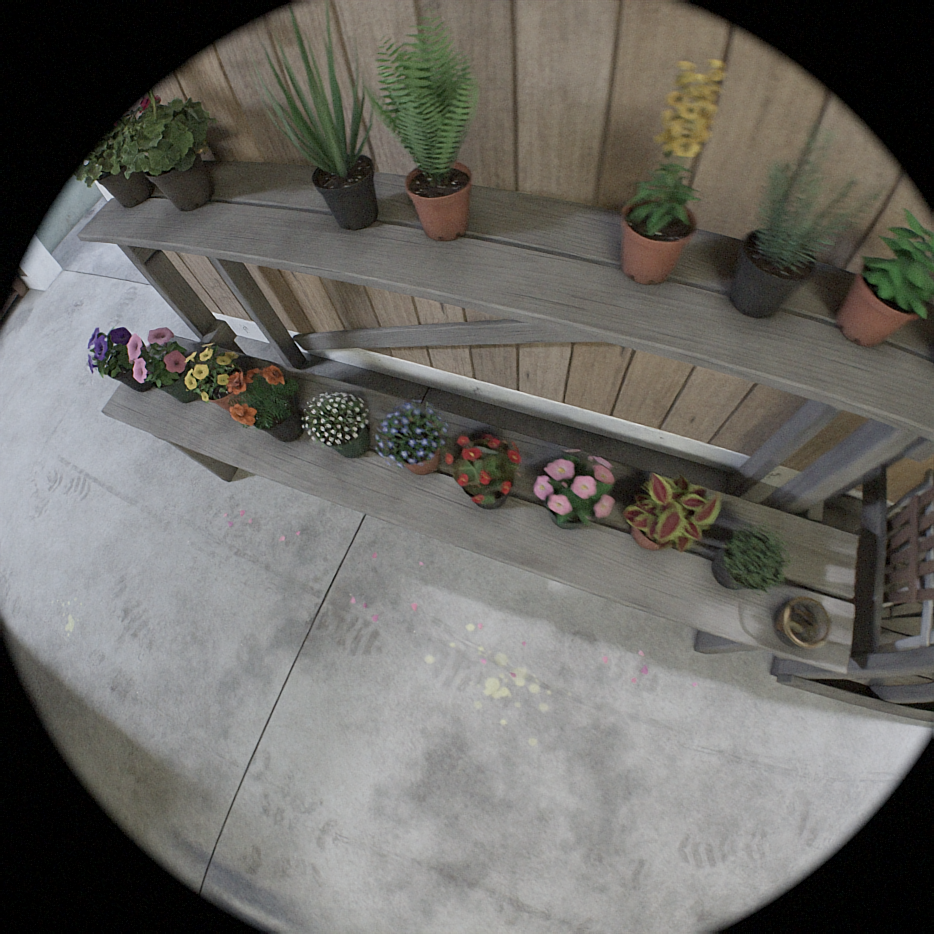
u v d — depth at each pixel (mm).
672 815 954
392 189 751
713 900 859
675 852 919
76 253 2001
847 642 708
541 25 499
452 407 1440
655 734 1031
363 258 680
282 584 1237
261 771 1040
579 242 666
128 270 1870
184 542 1305
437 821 982
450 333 1139
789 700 1035
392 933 874
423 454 823
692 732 1026
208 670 1148
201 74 678
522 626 1155
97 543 1320
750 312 582
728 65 463
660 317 597
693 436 1212
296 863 948
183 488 1380
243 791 1020
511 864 934
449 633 1159
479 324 1076
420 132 515
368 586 1221
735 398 1016
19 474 1455
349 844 966
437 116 492
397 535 1276
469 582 1210
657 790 980
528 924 874
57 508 1382
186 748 1065
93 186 2131
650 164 626
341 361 1535
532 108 610
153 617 1214
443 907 900
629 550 801
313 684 1124
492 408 1429
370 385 1494
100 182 735
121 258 1918
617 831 949
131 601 1236
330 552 1267
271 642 1173
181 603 1228
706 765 993
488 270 651
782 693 1043
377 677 1124
